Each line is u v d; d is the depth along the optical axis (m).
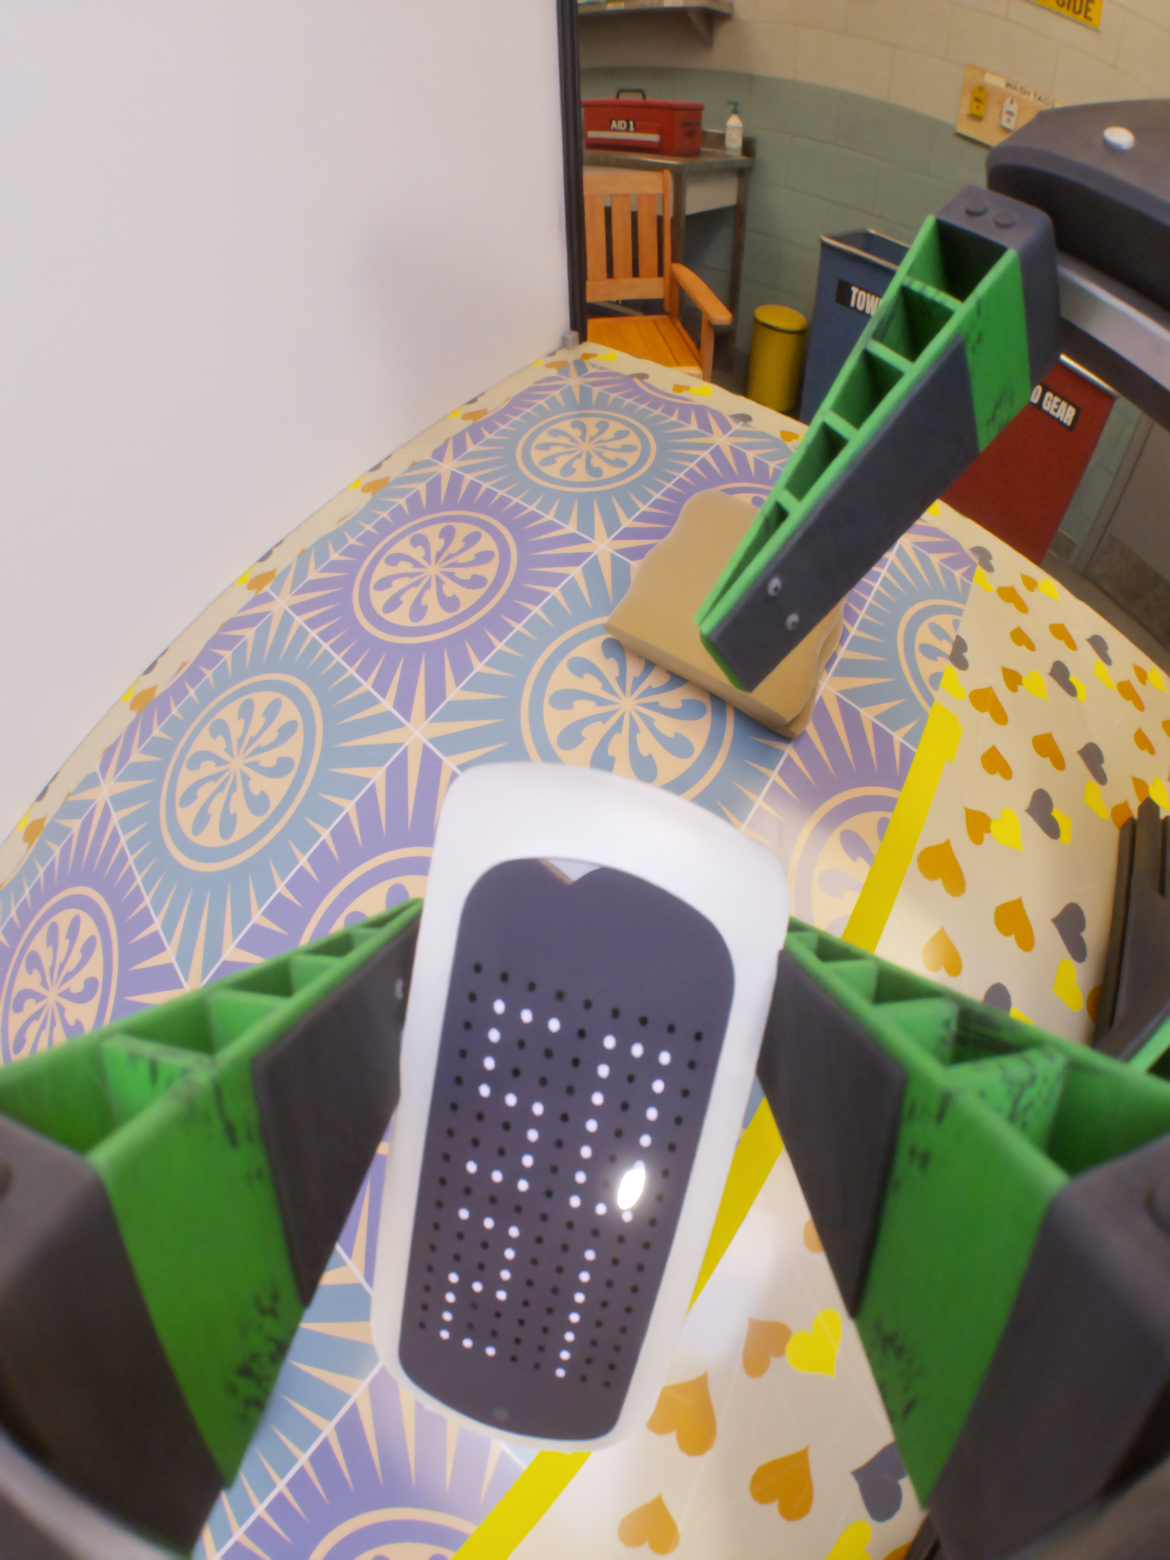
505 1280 0.075
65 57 0.145
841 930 0.330
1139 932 0.266
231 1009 0.052
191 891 0.353
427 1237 0.076
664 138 1.633
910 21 1.057
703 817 0.078
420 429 0.631
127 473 0.373
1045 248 0.059
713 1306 0.242
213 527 0.472
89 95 0.179
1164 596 1.576
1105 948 0.310
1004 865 0.346
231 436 0.445
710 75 1.650
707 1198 0.076
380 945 0.076
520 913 0.076
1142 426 1.333
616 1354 0.074
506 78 0.443
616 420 0.620
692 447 0.588
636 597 0.415
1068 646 0.450
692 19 1.407
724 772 0.386
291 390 0.474
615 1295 0.074
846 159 1.578
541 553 0.501
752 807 0.372
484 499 0.548
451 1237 0.076
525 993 0.076
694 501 0.474
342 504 0.570
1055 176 0.052
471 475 0.573
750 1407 0.216
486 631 0.456
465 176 0.487
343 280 0.455
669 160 1.597
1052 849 0.349
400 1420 0.213
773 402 2.261
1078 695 0.420
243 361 0.417
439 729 0.411
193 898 0.351
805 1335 0.230
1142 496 1.473
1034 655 0.442
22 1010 0.303
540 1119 0.076
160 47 0.198
